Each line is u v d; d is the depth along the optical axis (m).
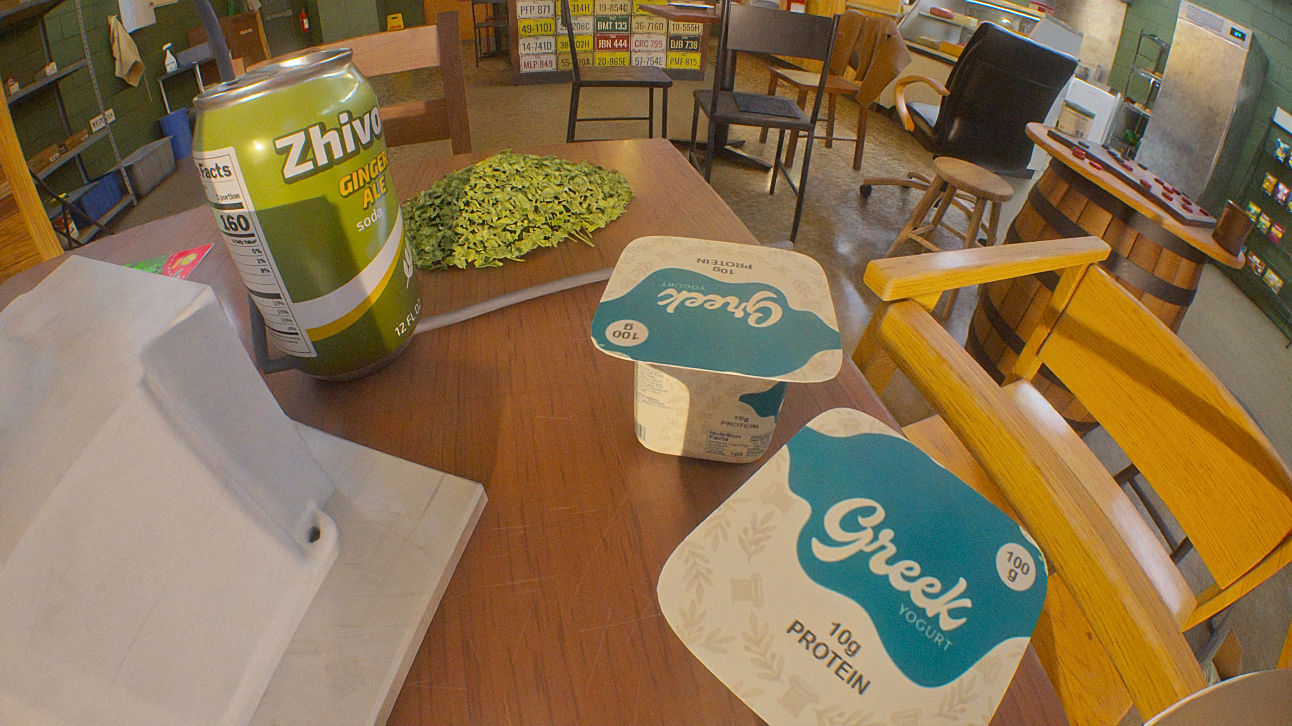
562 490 0.143
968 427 0.250
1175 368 0.297
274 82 0.100
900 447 0.092
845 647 0.064
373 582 0.108
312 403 0.163
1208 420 0.258
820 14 3.996
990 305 1.063
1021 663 0.094
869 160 2.601
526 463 0.150
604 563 0.126
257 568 0.086
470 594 0.117
